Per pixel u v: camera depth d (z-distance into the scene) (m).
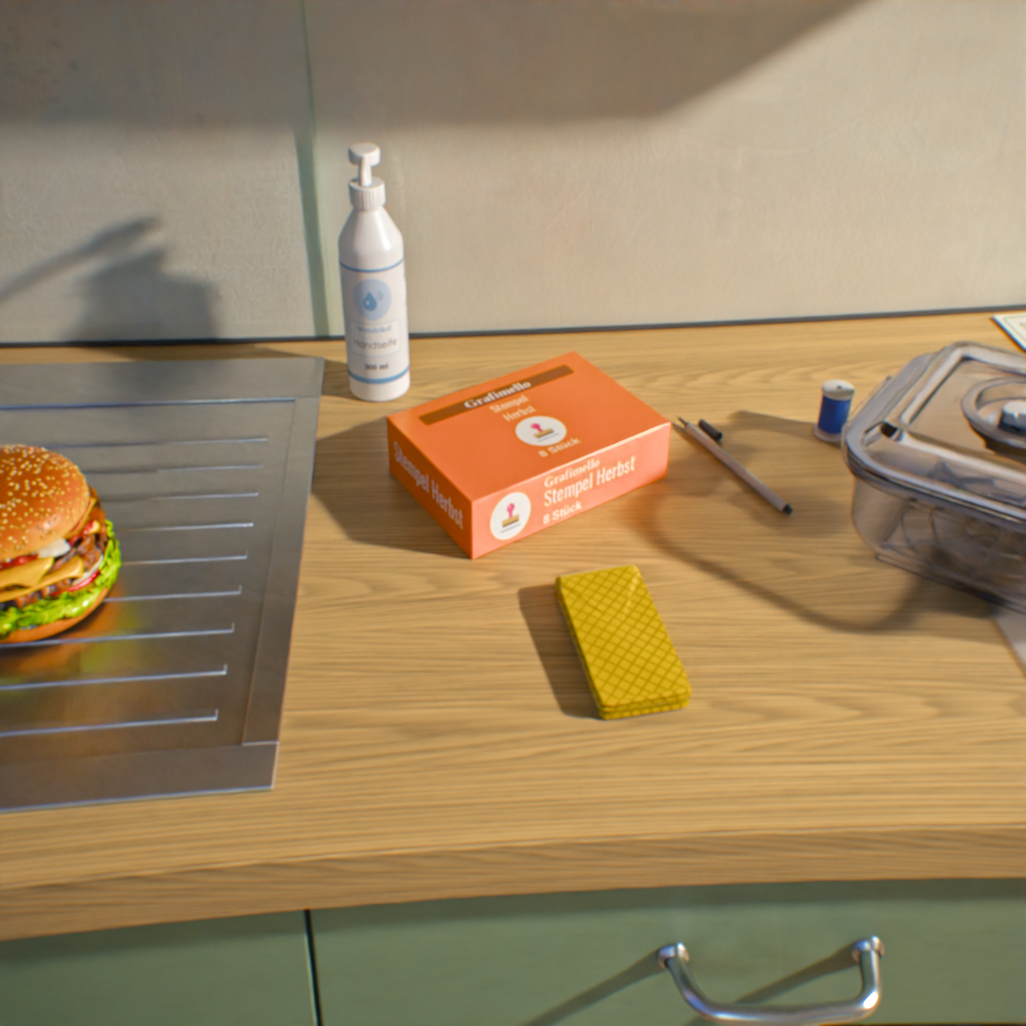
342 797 0.701
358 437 1.022
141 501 0.945
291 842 0.676
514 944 0.738
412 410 0.958
